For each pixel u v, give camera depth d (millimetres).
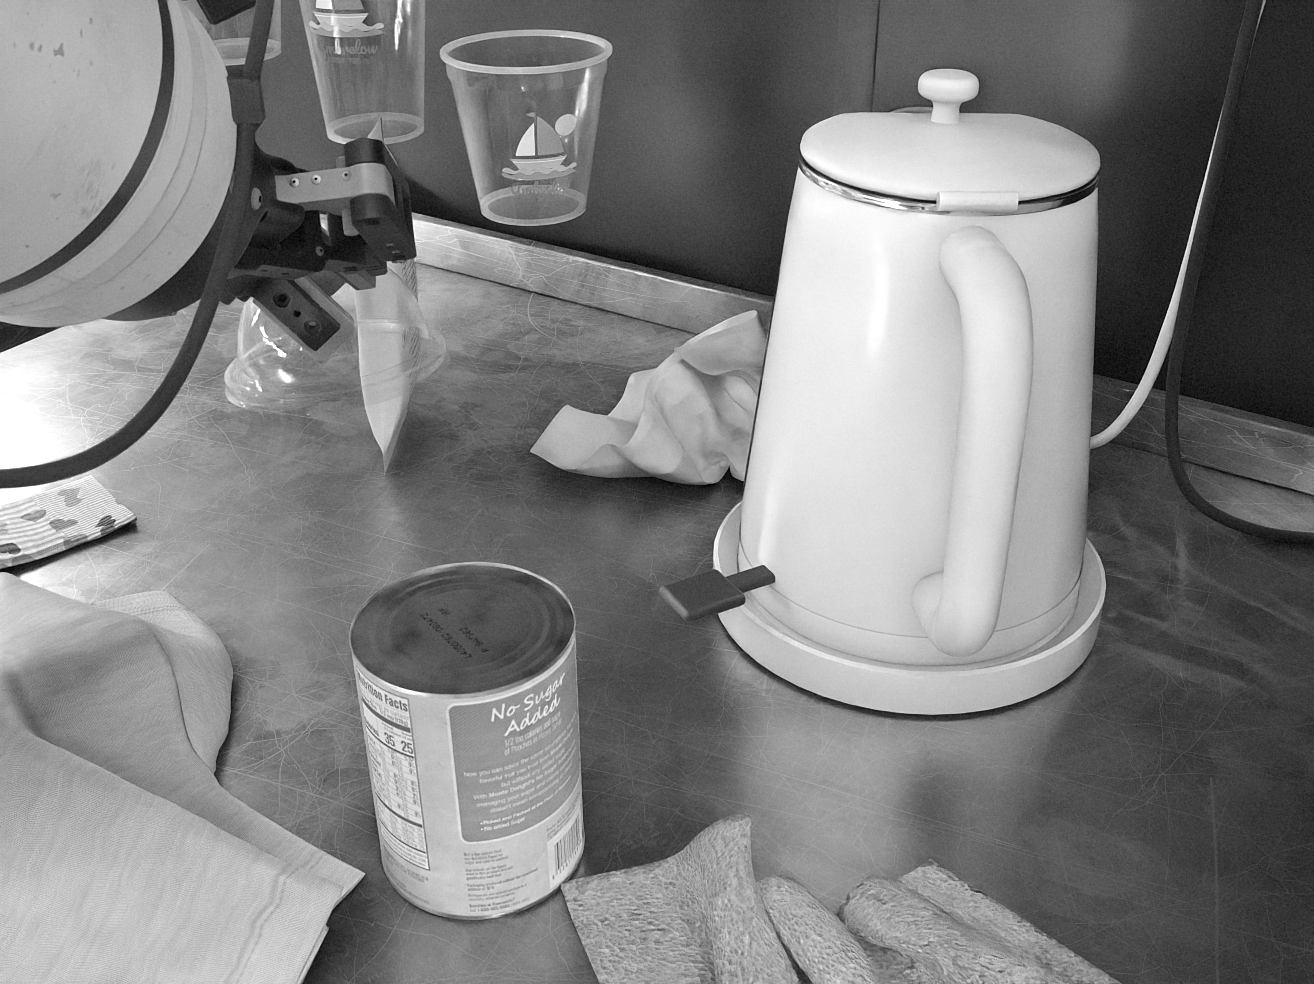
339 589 666
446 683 443
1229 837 521
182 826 481
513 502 736
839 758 562
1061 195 513
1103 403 782
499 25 947
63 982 455
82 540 698
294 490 747
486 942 480
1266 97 702
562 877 500
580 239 990
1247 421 741
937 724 579
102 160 271
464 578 494
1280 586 665
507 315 949
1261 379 766
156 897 470
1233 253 745
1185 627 637
